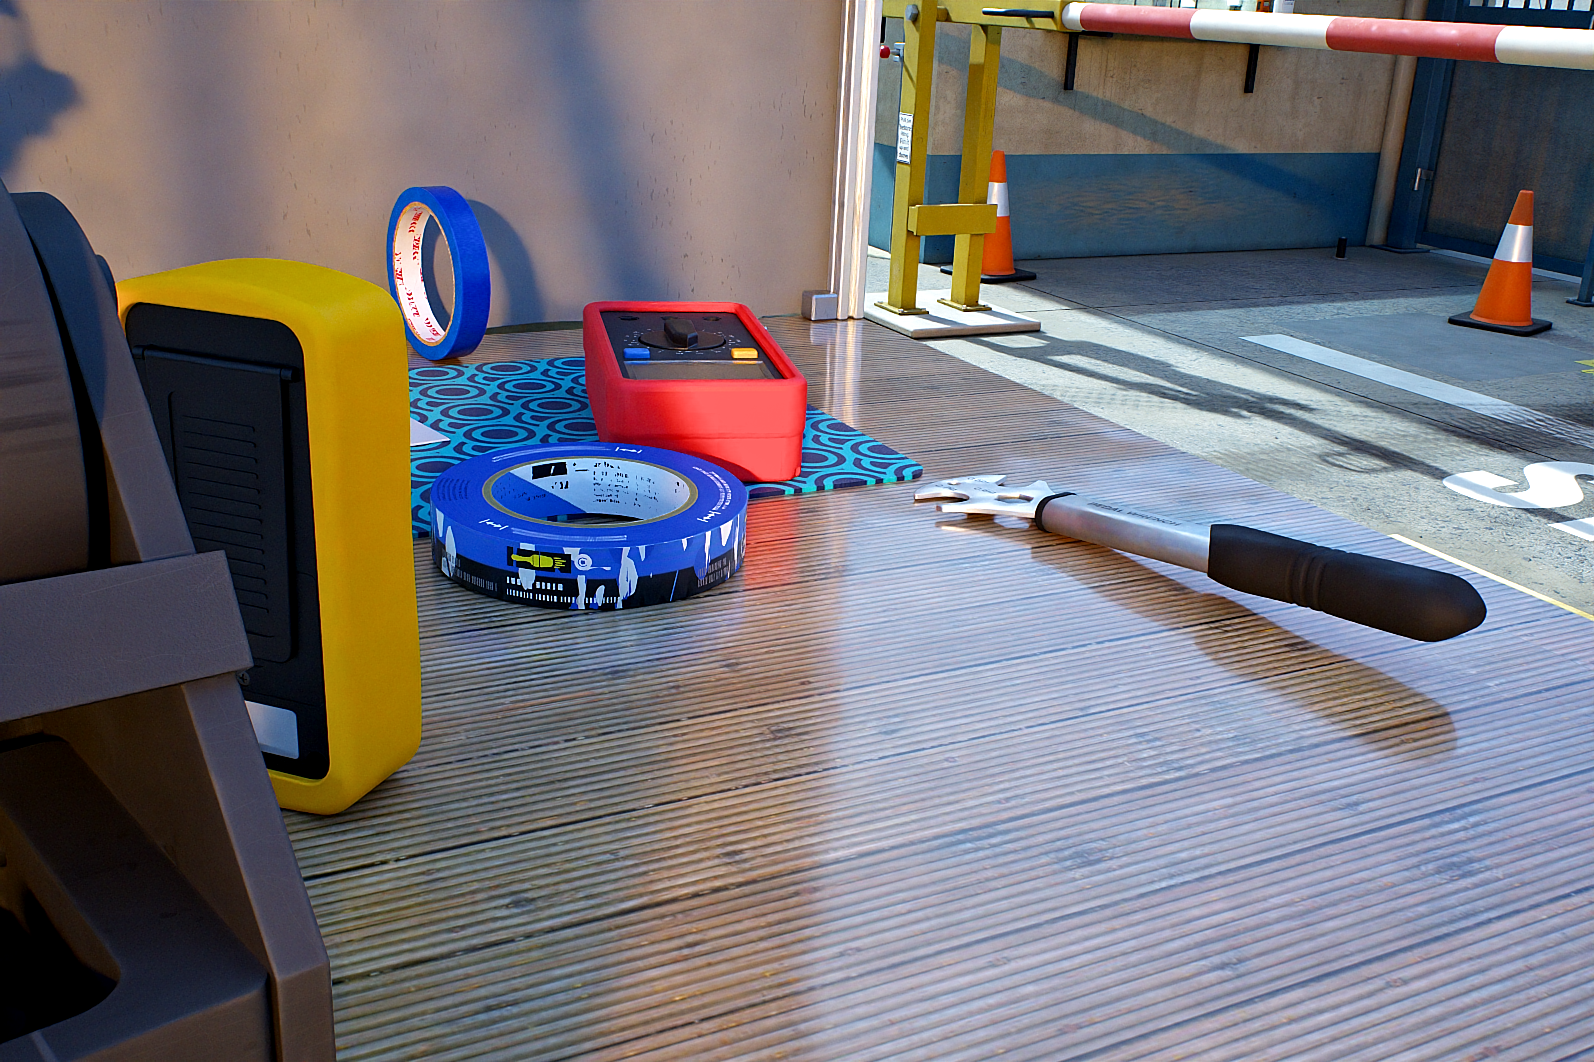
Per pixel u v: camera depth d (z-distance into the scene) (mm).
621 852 399
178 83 839
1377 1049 337
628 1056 324
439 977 346
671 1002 341
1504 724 496
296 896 168
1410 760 469
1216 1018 345
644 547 546
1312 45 3704
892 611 562
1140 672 521
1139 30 4249
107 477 175
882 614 558
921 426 801
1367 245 7591
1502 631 571
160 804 184
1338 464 3917
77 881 180
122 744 191
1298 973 362
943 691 499
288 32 875
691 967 354
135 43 818
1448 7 7094
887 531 644
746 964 356
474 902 374
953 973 356
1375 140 7422
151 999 160
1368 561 544
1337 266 6947
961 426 805
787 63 997
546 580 545
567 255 988
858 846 407
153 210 847
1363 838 423
